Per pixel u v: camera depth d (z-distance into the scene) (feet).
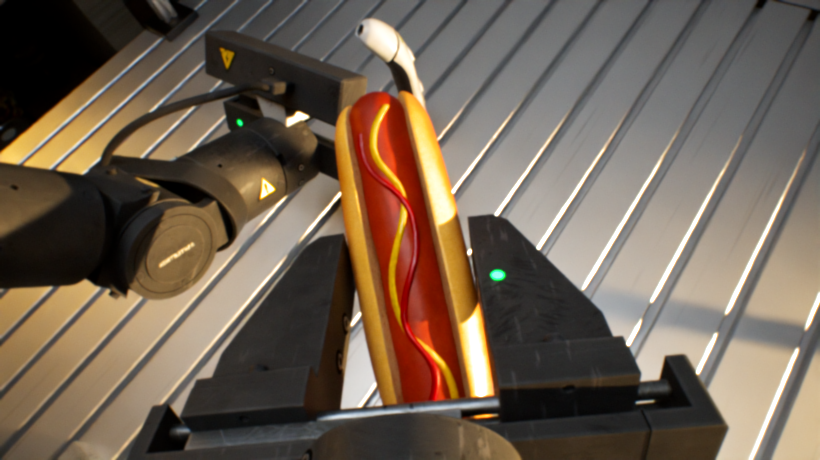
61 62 4.495
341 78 0.933
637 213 1.488
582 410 0.405
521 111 1.753
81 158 1.985
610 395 0.393
